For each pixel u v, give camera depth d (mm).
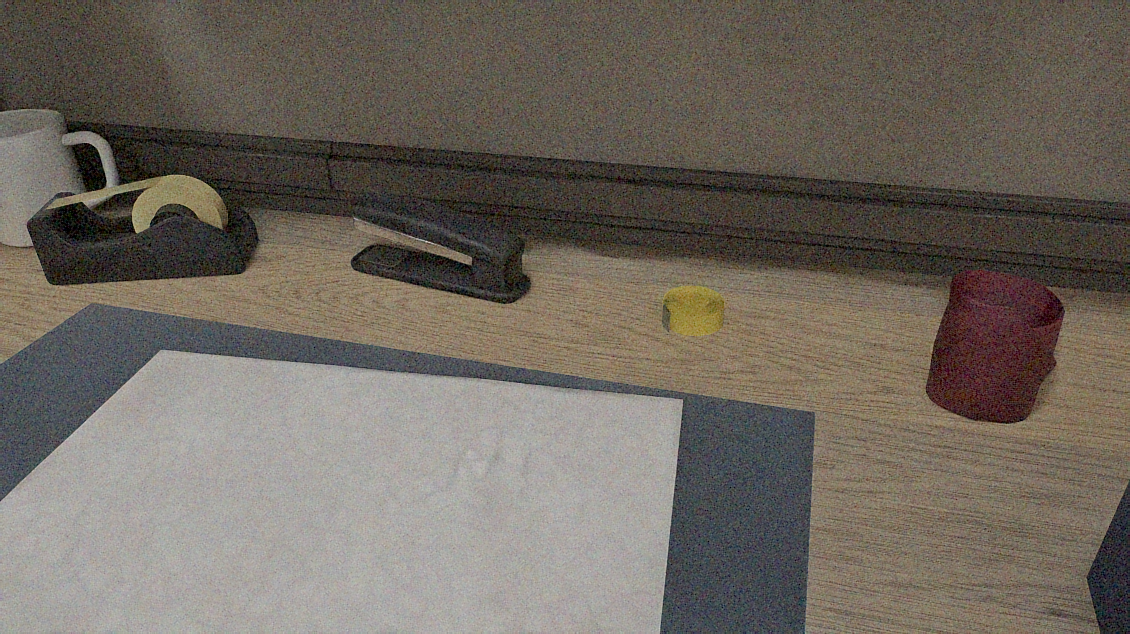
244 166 735
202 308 621
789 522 425
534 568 402
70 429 498
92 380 540
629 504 437
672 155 654
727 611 379
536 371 541
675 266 666
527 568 402
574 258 680
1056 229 591
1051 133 579
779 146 630
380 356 558
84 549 416
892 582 395
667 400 512
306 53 687
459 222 619
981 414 491
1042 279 632
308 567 404
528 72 649
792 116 616
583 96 648
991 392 482
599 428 490
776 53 597
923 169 613
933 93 585
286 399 519
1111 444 477
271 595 390
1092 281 623
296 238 720
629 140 657
